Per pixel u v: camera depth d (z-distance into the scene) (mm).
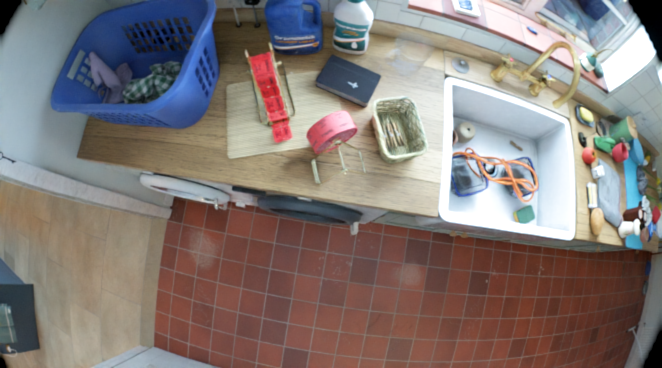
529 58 791
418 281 1647
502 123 1037
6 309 1046
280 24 730
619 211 779
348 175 818
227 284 1644
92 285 1622
